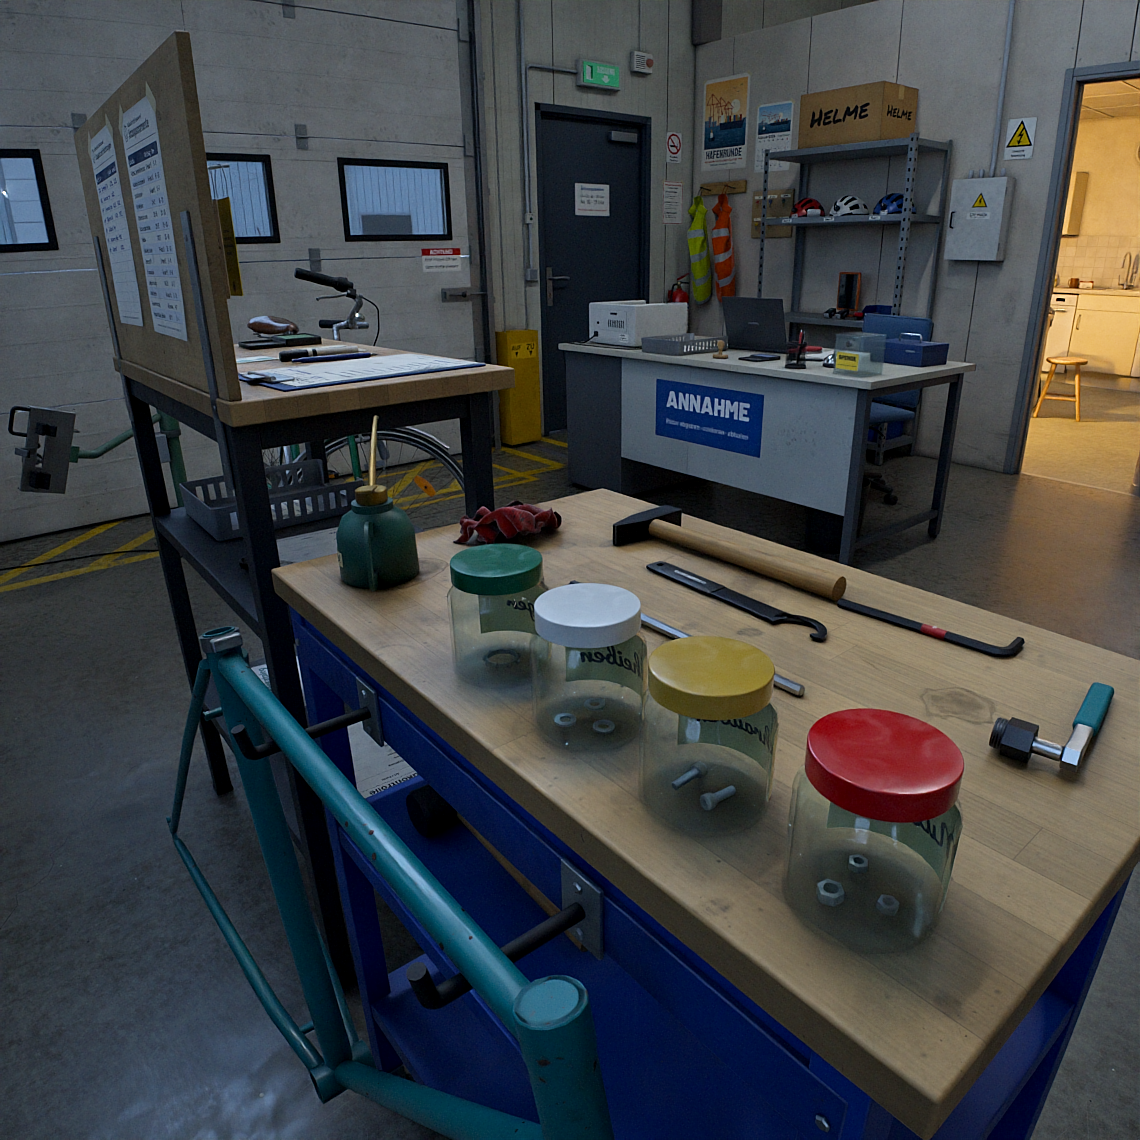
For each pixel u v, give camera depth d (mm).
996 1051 356
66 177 3317
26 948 1412
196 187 851
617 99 5091
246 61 3624
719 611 766
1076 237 7675
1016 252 4122
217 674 797
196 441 3998
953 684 628
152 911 1506
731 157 5372
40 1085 1160
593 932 506
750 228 5411
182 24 3412
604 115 5063
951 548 3334
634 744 560
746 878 436
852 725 402
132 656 2515
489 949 445
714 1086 652
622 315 3773
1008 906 410
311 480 1751
